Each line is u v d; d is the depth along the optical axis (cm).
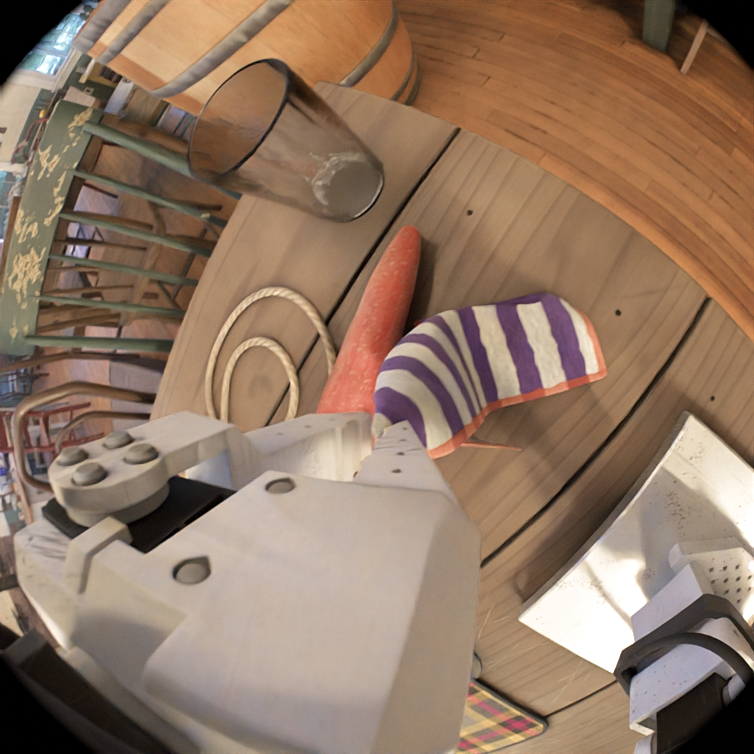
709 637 5.4
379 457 7.8
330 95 25.4
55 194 33.8
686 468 15.0
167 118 163.9
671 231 69.7
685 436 15.1
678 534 15.1
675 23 49.2
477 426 15.6
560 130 79.6
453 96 91.9
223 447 6.1
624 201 74.8
